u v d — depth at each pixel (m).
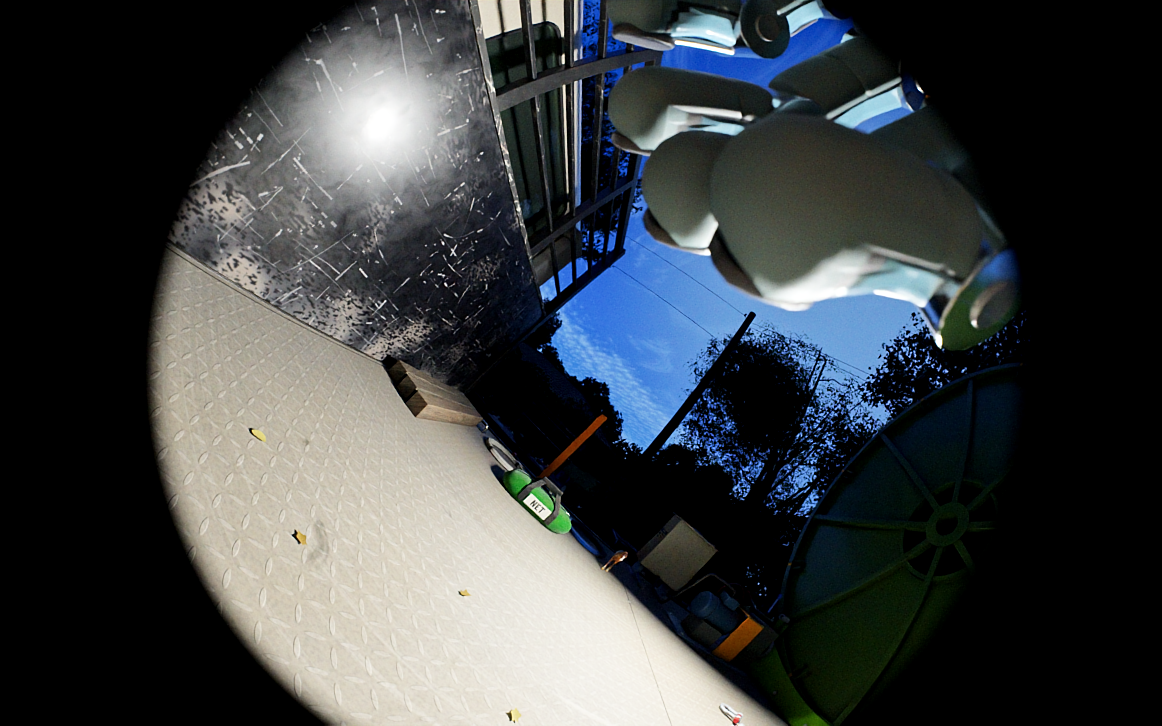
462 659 0.304
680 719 0.431
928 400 1.403
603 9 0.515
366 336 0.939
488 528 0.800
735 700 0.669
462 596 0.449
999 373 0.802
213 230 0.275
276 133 0.274
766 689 0.854
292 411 0.411
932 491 0.959
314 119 0.322
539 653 0.442
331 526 0.323
